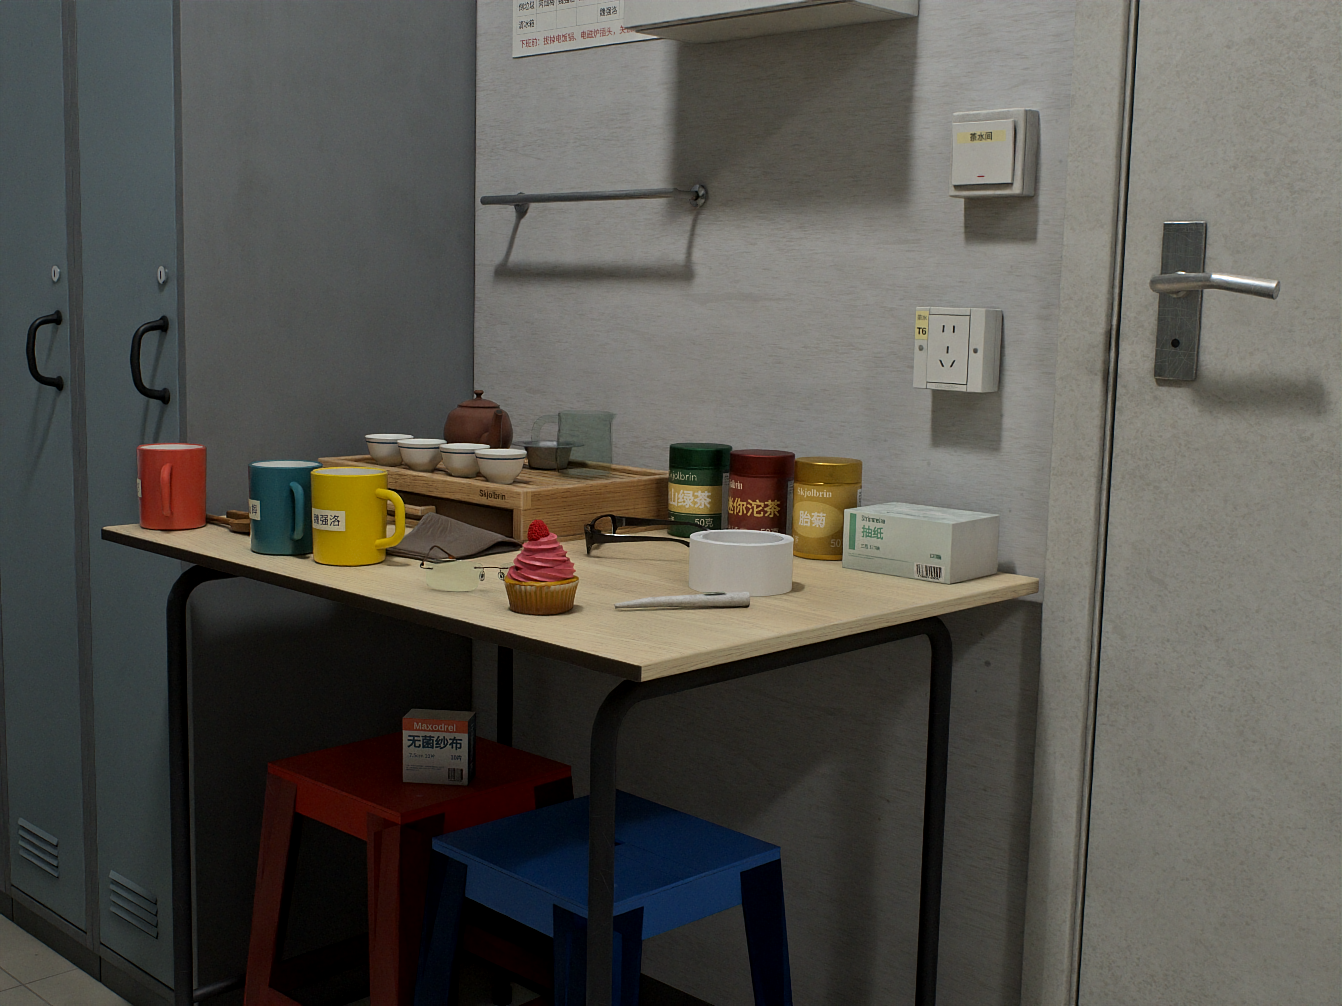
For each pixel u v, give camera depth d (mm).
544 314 2126
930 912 1672
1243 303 1449
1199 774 1516
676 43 1917
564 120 2067
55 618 2231
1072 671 1589
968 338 1616
